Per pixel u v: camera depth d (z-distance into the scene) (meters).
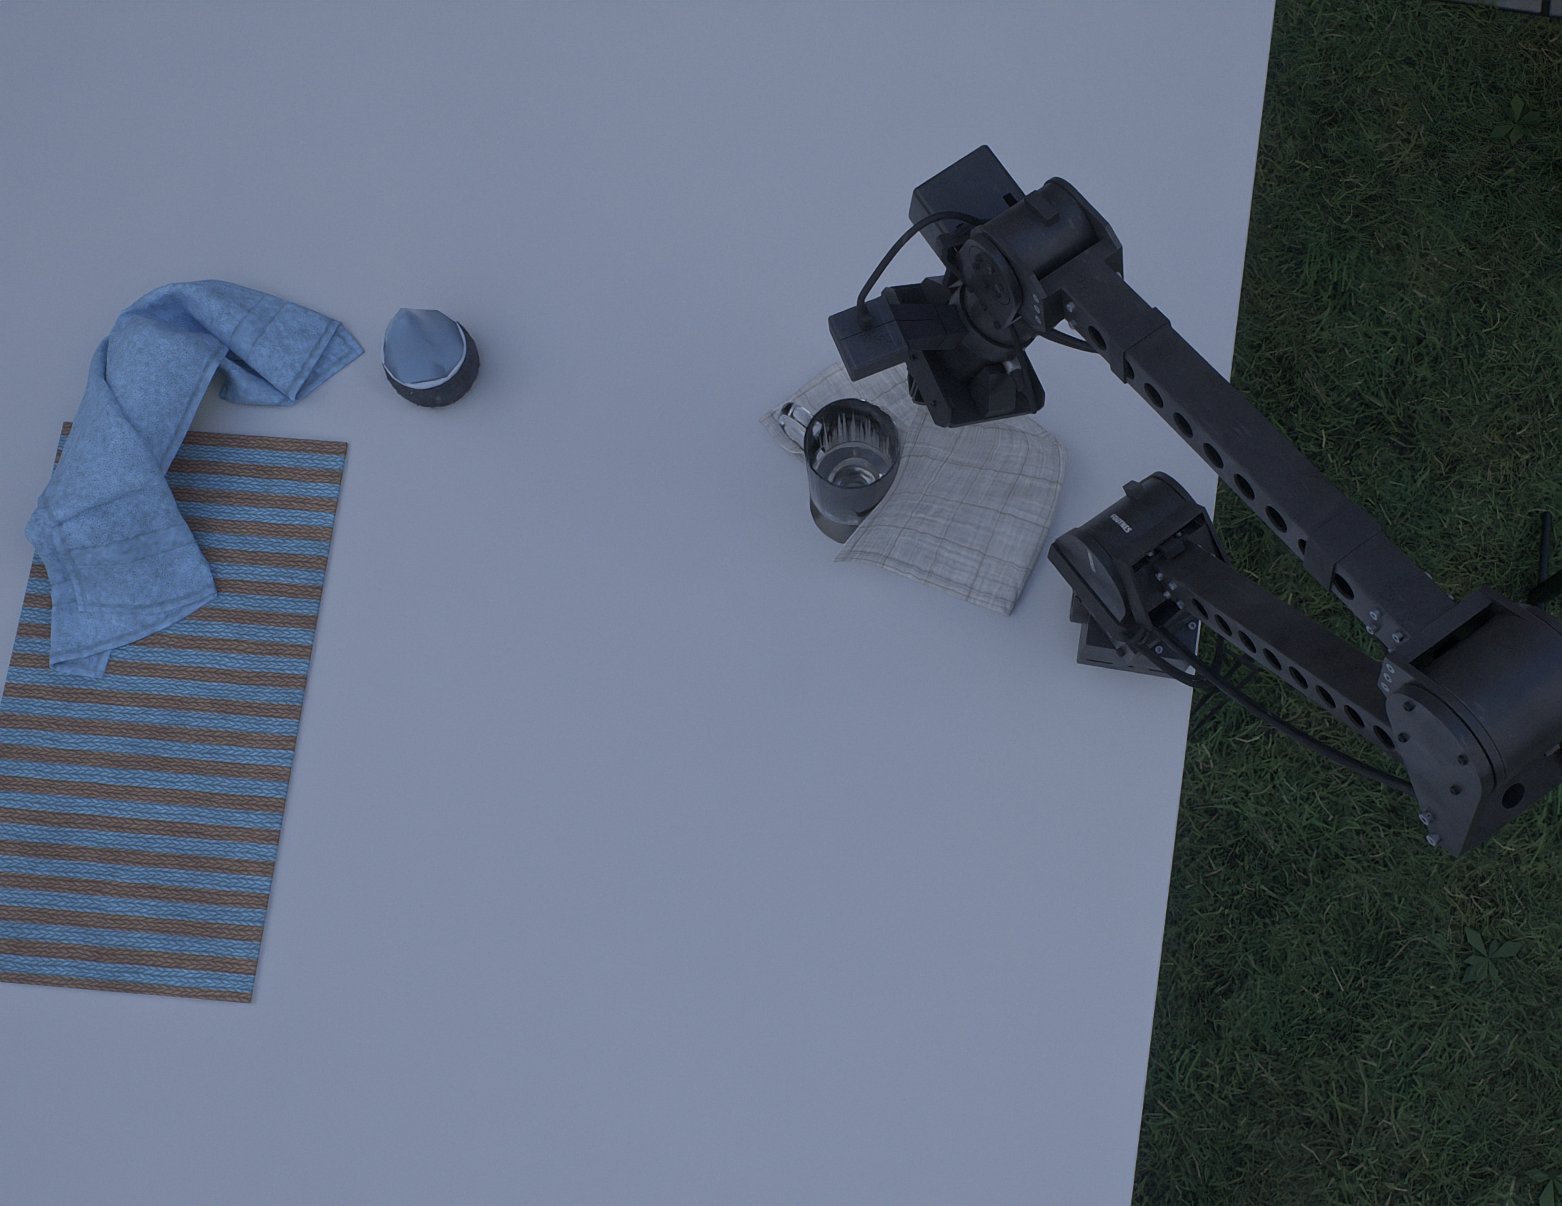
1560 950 2.035
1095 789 1.333
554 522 1.399
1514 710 0.831
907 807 1.331
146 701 1.359
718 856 1.323
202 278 1.464
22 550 1.399
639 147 1.493
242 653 1.369
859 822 1.329
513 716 1.356
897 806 1.332
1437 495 2.192
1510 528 2.179
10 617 1.384
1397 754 0.988
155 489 1.352
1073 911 1.308
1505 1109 1.986
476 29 1.527
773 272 1.458
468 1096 1.277
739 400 1.426
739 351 1.439
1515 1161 1.971
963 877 1.316
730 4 1.531
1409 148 2.329
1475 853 2.067
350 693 1.363
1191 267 1.454
